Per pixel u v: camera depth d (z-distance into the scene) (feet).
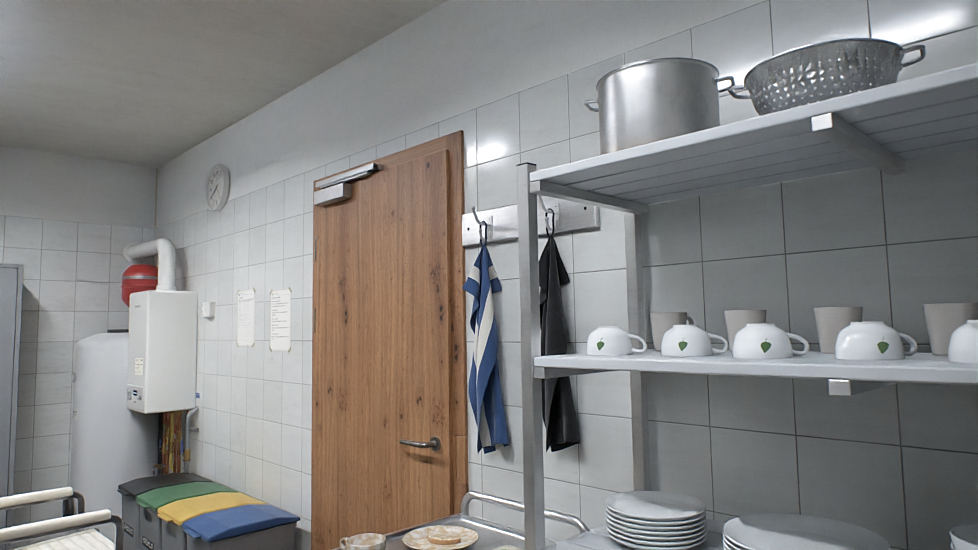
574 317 6.057
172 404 12.390
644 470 5.271
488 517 6.734
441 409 7.209
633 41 5.770
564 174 4.308
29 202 13.448
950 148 3.797
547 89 6.449
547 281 6.068
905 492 4.075
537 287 4.506
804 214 4.610
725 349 4.134
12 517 12.811
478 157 7.133
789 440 4.604
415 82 8.086
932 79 2.815
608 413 5.728
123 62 9.283
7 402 11.855
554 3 6.475
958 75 2.747
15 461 12.919
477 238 6.976
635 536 4.155
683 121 4.184
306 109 10.107
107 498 12.611
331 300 9.023
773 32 4.837
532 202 4.538
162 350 12.339
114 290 14.431
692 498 4.554
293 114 10.415
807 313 4.561
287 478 9.885
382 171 8.284
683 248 5.284
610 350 4.376
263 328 10.736
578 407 5.969
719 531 4.603
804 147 3.747
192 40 8.628
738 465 4.861
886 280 4.216
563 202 6.136
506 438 6.437
